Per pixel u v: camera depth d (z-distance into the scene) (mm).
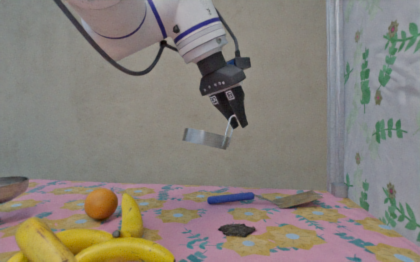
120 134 1261
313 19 1099
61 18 1317
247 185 1153
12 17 1366
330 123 777
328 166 801
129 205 500
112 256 358
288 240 455
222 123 1171
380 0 554
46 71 1334
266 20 1134
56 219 556
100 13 313
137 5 353
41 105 1340
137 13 367
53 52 1326
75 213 598
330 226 518
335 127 775
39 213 594
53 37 1326
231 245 436
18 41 1363
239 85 475
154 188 847
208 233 486
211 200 661
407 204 457
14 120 1371
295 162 1116
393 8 507
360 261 380
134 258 368
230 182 1166
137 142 1246
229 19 1163
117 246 363
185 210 621
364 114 629
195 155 1195
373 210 578
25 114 1358
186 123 1202
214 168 1179
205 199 715
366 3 614
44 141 1338
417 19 443
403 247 433
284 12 1120
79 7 299
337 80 780
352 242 443
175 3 438
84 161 1296
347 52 738
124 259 367
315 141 1101
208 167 1184
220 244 440
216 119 1176
